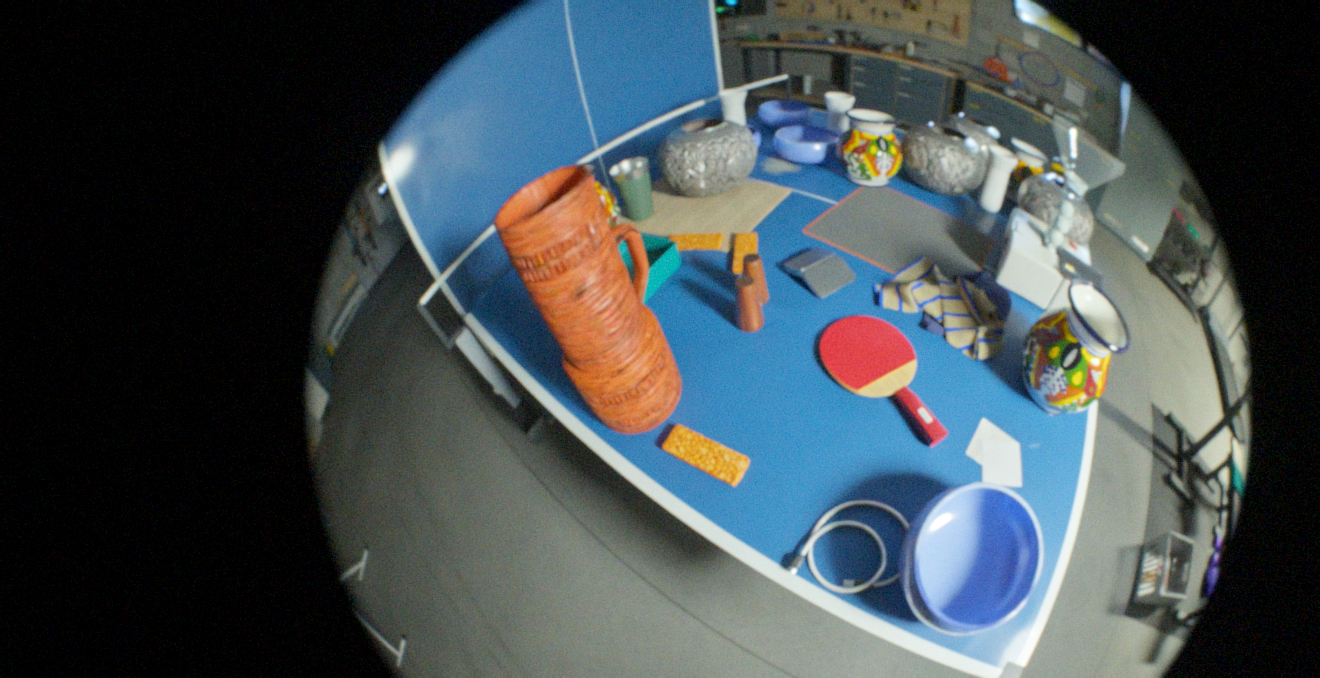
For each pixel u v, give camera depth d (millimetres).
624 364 455
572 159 1037
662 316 681
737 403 588
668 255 695
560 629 1016
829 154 917
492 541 1162
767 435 561
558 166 1004
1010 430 553
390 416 1466
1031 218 694
